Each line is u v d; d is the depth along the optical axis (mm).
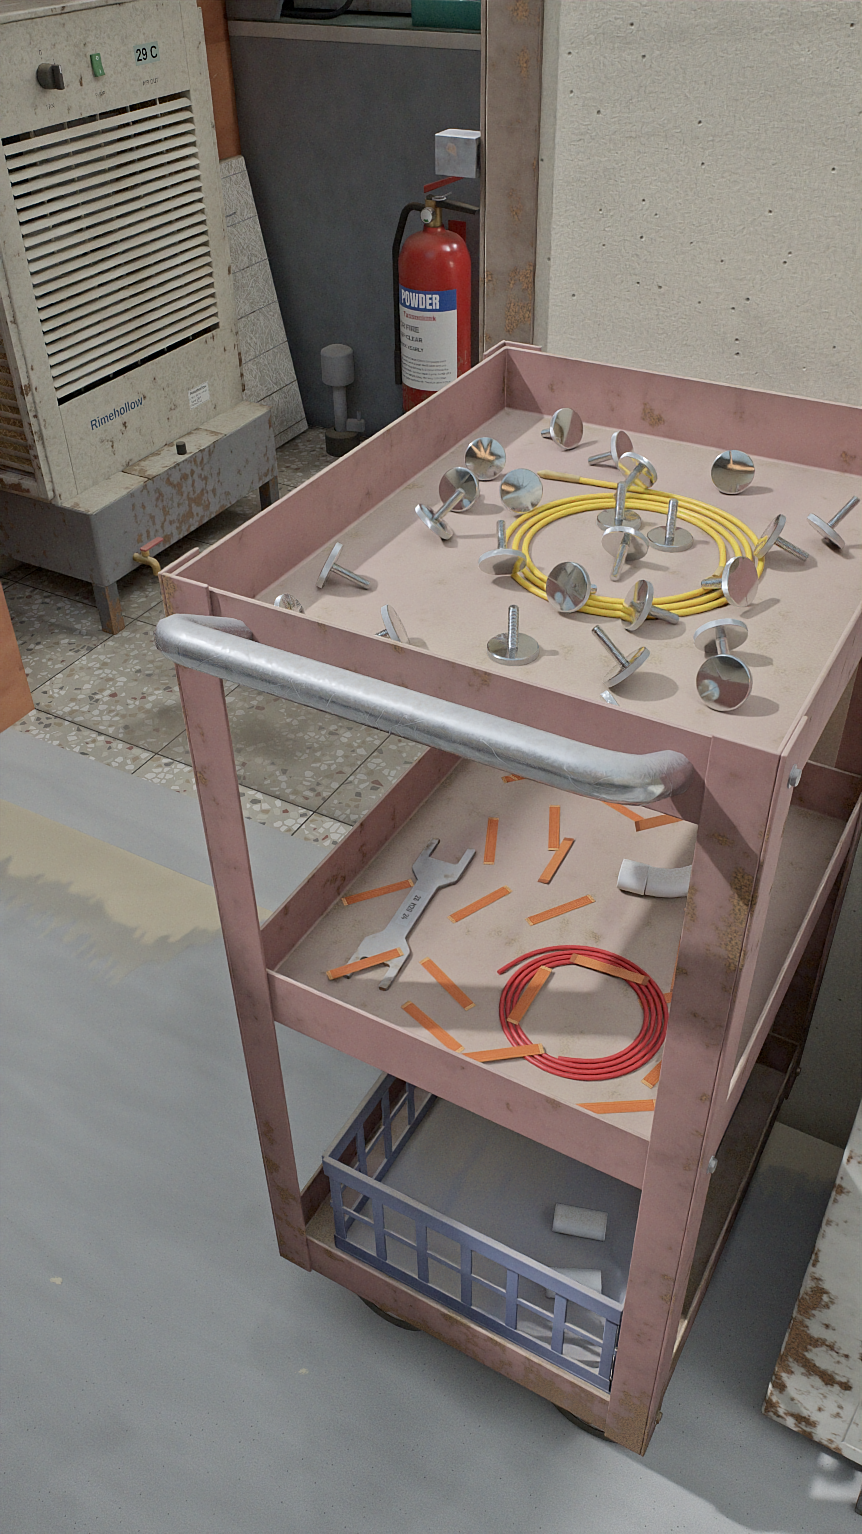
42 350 1932
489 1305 1051
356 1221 1117
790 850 1007
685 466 886
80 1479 1072
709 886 591
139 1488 1065
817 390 886
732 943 604
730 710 645
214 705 707
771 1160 1311
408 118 2391
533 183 901
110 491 2100
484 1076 783
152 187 2039
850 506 768
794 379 890
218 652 574
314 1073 1415
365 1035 827
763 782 540
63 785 1850
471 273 2505
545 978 897
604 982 897
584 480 862
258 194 2655
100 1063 1432
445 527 799
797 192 821
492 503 845
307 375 2857
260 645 571
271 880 1674
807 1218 1256
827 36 763
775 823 557
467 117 2331
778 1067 1242
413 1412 1111
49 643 2173
